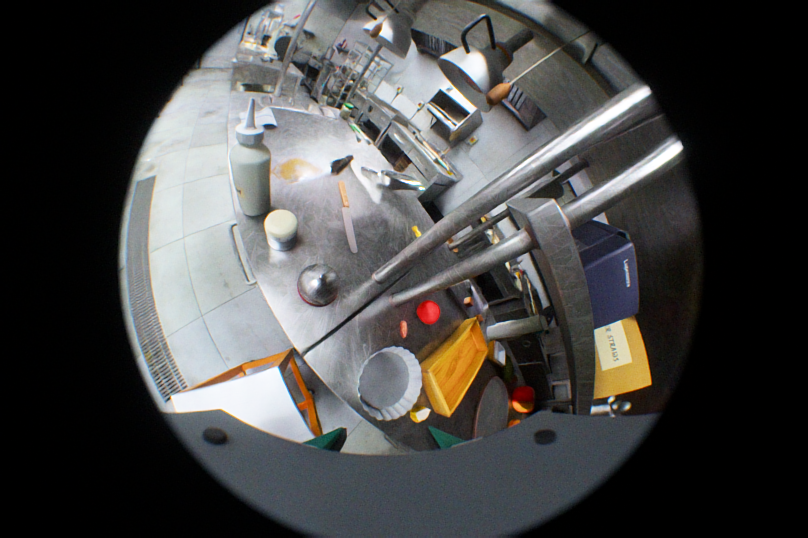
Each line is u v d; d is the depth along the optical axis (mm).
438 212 2062
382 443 649
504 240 170
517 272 1724
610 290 108
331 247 307
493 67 126
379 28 106
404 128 1541
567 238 107
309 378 650
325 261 285
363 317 289
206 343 325
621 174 56
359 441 585
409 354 289
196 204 428
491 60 118
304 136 374
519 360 1580
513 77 236
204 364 269
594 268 119
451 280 229
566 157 88
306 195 309
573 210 103
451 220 191
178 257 302
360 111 1567
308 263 258
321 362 198
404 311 365
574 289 116
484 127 1439
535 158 106
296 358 660
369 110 1485
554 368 1706
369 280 338
